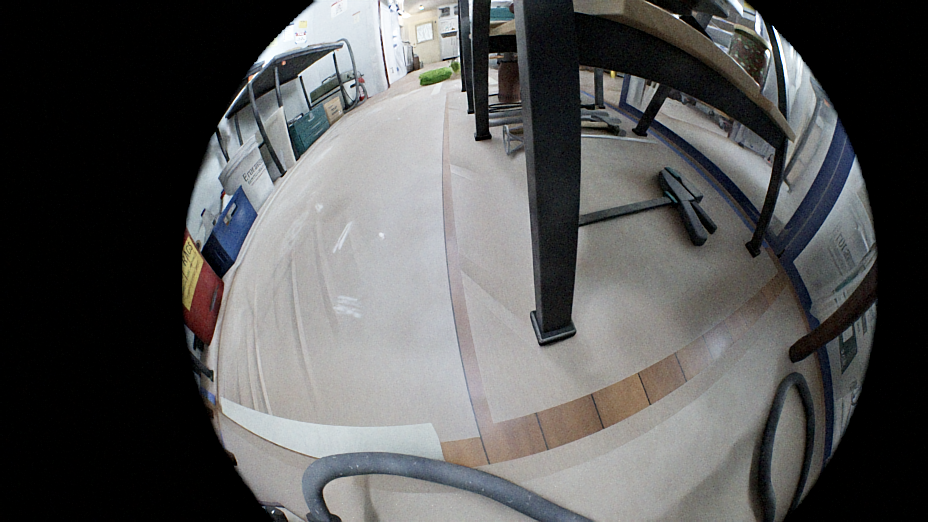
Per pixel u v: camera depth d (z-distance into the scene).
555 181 0.130
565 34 0.070
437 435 0.176
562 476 0.159
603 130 0.547
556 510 0.125
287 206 0.401
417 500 0.131
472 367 0.217
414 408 0.188
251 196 0.368
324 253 0.292
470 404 0.196
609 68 0.097
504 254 0.291
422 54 4.621
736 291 0.270
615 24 0.066
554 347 0.230
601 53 0.087
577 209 0.147
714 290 0.270
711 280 0.280
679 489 0.133
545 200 0.136
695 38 0.050
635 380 0.211
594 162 0.429
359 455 0.122
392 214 0.335
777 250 0.314
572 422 0.190
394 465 0.130
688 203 0.337
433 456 0.162
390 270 0.275
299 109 0.838
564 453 0.172
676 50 0.077
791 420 0.128
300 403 0.158
